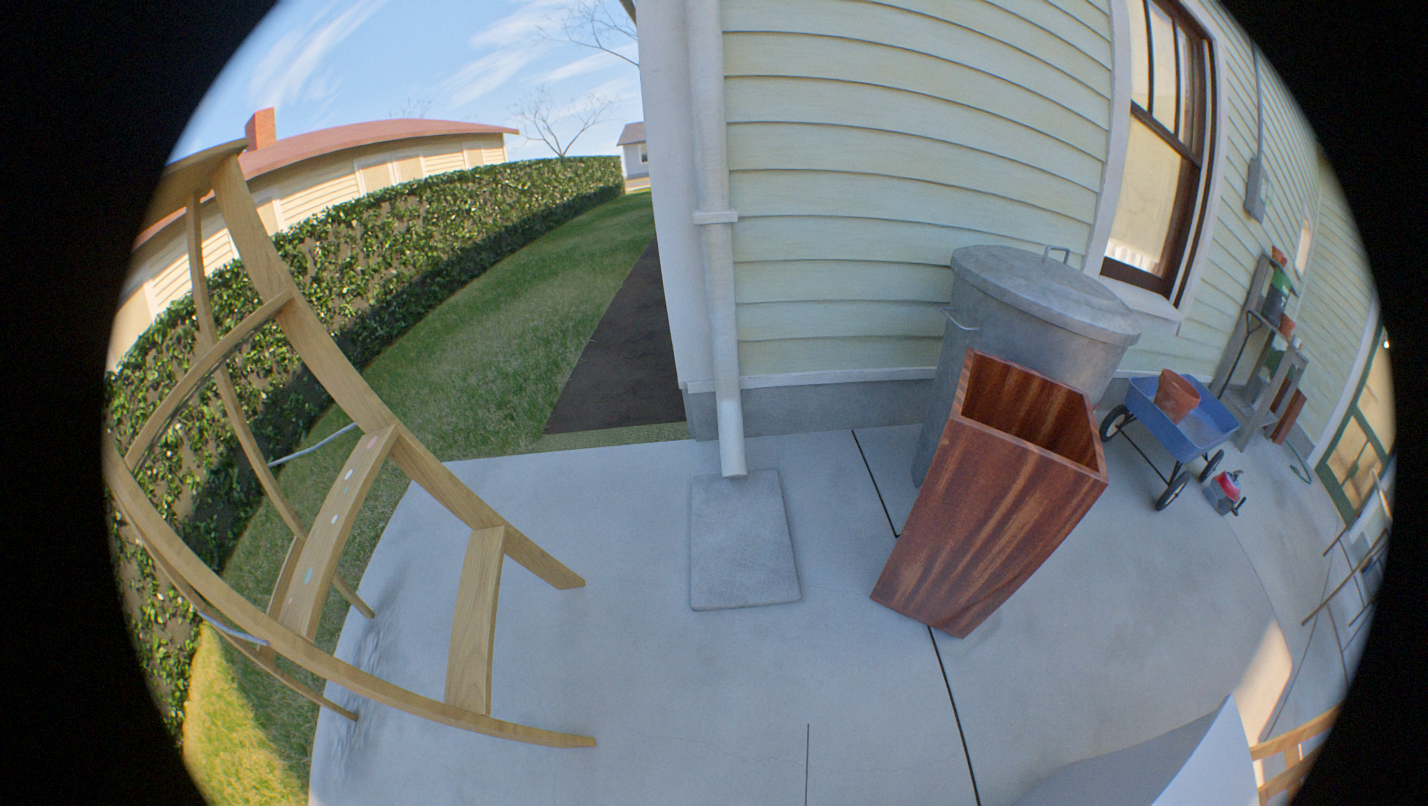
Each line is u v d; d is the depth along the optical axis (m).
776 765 0.573
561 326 2.070
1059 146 0.634
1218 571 0.641
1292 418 0.842
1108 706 0.511
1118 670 0.568
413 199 2.312
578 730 0.612
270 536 0.835
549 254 3.903
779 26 0.491
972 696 0.629
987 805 0.441
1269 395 0.768
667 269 0.872
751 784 0.546
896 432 1.273
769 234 0.848
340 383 0.374
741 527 0.972
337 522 0.304
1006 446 0.428
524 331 2.068
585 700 0.664
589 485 1.134
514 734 0.431
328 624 0.651
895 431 1.277
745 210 0.798
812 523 1.009
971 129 0.646
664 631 0.794
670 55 0.520
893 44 0.509
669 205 0.764
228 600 0.101
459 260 3.238
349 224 1.604
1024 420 0.602
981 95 0.574
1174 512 0.877
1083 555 0.839
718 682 0.707
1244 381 1.296
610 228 4.812
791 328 1.028
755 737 0.618
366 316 2.033
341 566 0.804
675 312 0.954
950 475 0.508
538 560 0.765
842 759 0.572
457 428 1.370
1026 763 0.485
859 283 0.949
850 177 0.758
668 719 0.645
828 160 0.723
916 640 0.746
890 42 0.506
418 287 2.671
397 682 0.605
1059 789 0.358
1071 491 0.397
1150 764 0.207
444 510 1.052
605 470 1.181
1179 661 0.504
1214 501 0.836
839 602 0.835
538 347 1.882
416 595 0.807
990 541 0.528
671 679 0.711
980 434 0.443
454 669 0.439
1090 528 0.902
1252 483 0.867
